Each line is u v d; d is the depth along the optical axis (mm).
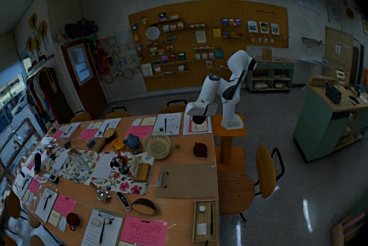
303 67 2565
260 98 2759
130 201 725
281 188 1180
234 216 1113
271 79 2682
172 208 666
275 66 2467
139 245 492
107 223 575
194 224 552
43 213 567
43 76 1797
